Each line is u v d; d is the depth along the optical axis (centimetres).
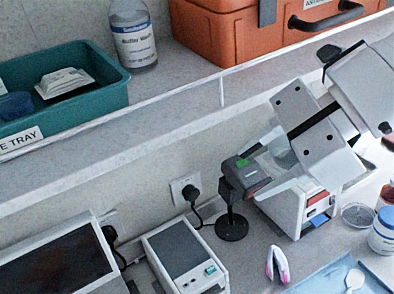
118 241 88.6
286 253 89.0
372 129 35.2
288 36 55.0
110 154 40.3
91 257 71.6
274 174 85.9
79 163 39.6
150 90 50.8
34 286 67.6
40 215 72.3
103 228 80.9
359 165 35.9
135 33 50.6
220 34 49.7
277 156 91.6
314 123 37.0
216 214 100.7
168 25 65.2
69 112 41.4
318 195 83.7
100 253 72.3
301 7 53.7
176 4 56.7
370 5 61.8
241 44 51.0
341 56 37.5
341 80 35.5
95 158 40.1
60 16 55.0
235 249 91.3
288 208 86.2
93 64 54.9
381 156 112.3
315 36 48.0
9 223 69.5
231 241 93.1
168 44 62.8
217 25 49.2
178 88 40.6
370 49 35.2
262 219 97.3
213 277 72.4
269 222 96.3
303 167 37.7
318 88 98.7
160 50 61.1
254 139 45.0
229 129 88.4
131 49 52.0
